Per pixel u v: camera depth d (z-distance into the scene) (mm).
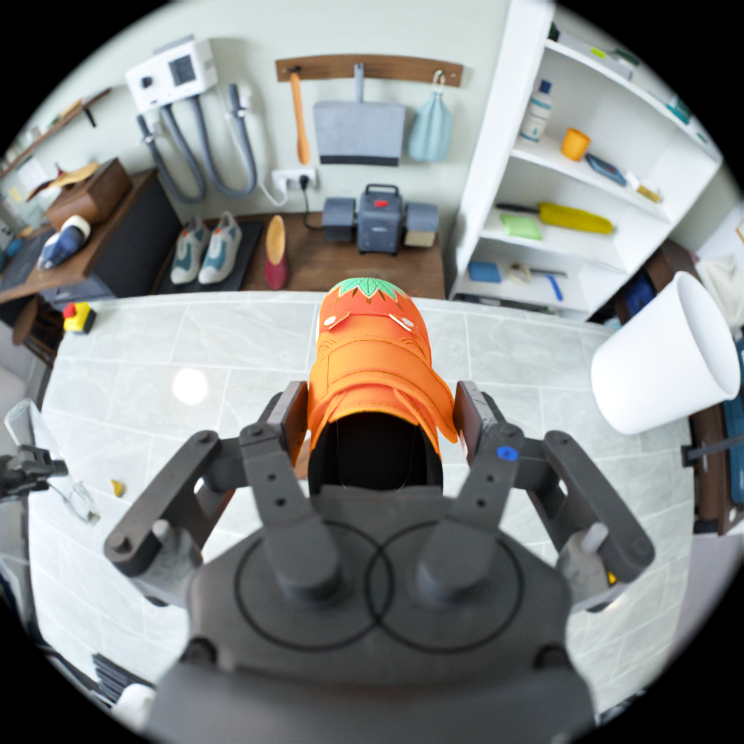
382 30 401
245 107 599
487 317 573
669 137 378
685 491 422
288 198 998
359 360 123
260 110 642
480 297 1174
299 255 968
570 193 779
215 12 285
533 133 525
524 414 503
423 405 121
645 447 471
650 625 304
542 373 532
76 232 543
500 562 52
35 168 519
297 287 919
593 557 52
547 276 1127
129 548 50
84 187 528
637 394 390
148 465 462
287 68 501
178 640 340
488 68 463
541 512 85
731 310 530
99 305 595
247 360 537
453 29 369
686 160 358
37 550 353
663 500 423
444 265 1226
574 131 504
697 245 711
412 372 126
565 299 1098
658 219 583
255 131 714
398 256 967
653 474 447
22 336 863
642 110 358
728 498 363
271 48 442
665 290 321
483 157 677
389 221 817
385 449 188
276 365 533
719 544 828
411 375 124
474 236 831
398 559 56
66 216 575
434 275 941
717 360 298
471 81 517
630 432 461
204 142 671
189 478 76
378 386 119
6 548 697
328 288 917
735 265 494
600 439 483
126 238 749
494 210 857
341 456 187
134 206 740
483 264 1120
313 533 53
